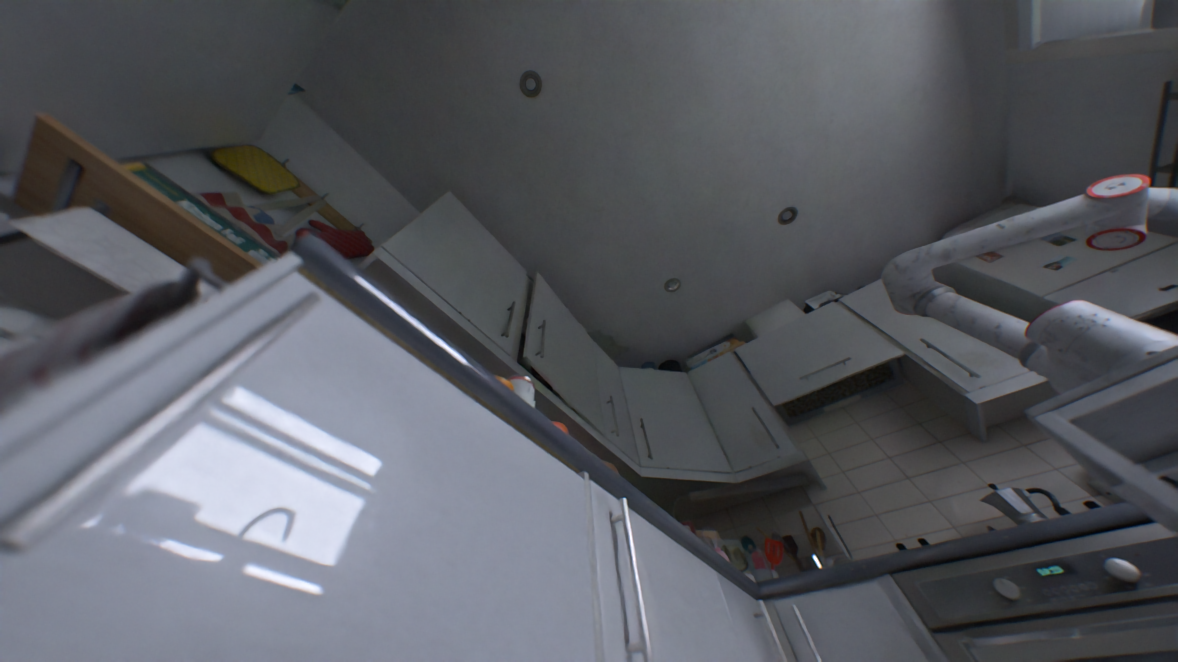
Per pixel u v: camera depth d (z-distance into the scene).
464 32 1.427
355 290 0.434
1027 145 1.510
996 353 1.295
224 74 0.831
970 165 1.693
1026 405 1.309
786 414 1.821
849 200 1.801
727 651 0.720
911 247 1.947
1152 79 1.088
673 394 2.025
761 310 2.214
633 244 1.963
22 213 0.658
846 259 1.997
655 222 1.886
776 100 1.549
